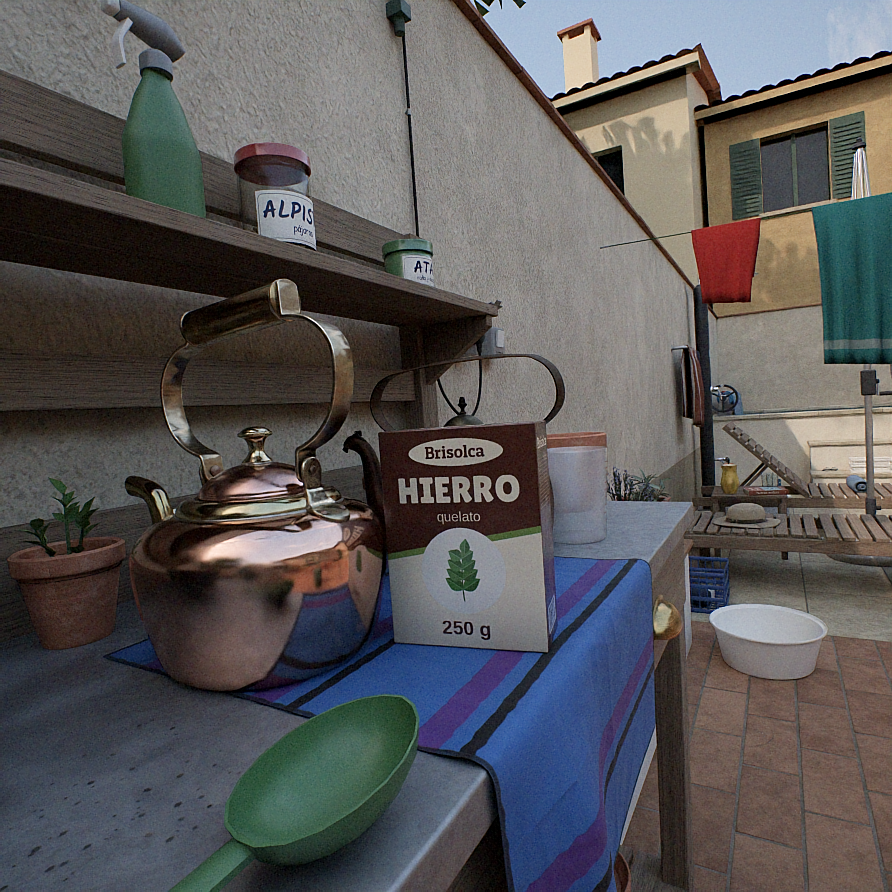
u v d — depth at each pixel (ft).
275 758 0.848
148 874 0.741
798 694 6.325
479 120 5.097
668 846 3.169
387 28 3.890
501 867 1.132
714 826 4.459
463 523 1.368
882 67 26.606
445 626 1.405
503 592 1.350
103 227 1.605
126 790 0.924
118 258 1.894
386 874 0.717
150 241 1.753
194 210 1.991
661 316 13.000
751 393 24.958
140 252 1.851
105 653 1.530
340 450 3.347
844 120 27.497
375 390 2.354
